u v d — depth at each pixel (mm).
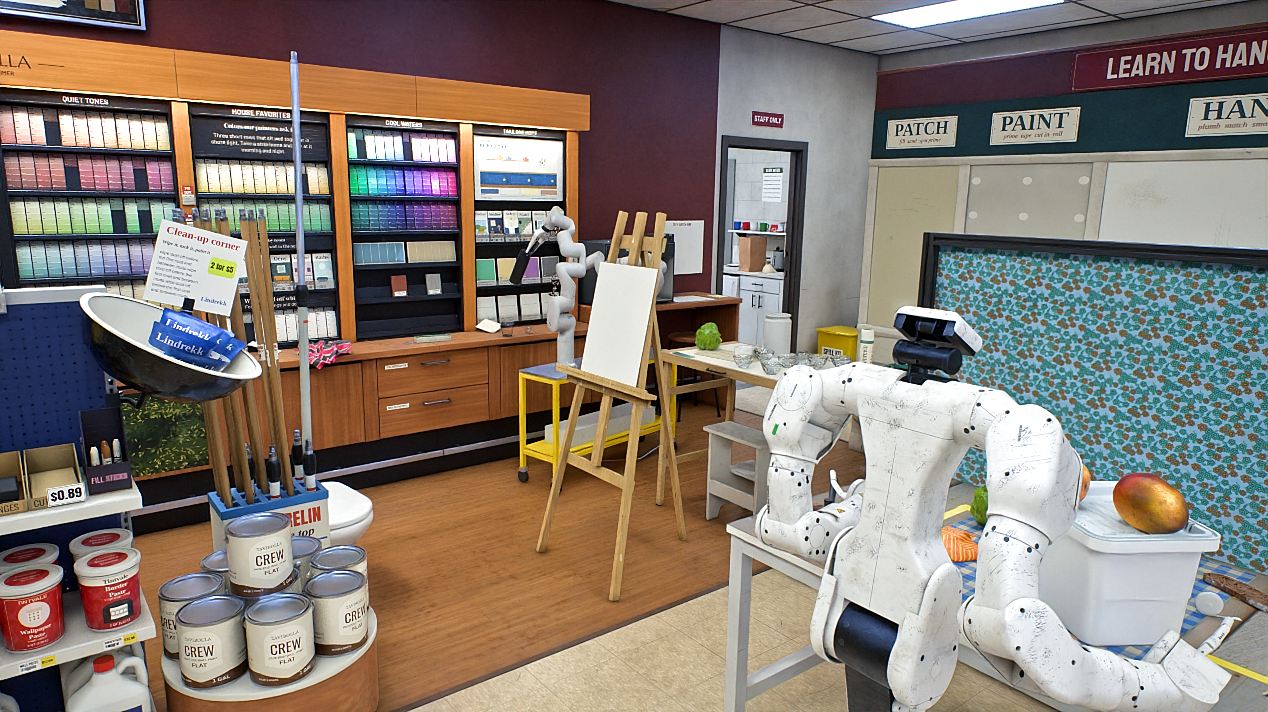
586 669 2859
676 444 5311
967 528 2302
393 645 2990
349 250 4560
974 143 4548
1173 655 1241
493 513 4238
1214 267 2060
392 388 4536
